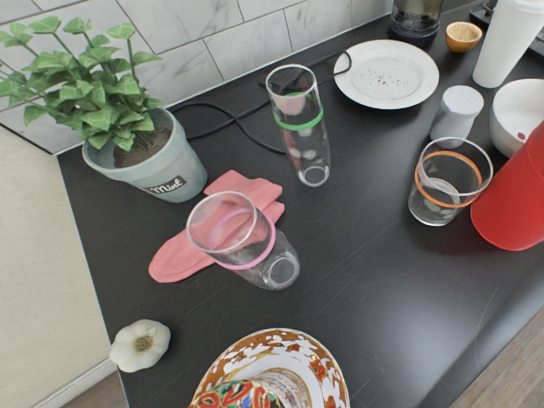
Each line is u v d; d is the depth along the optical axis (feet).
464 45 1.588
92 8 1.032
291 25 1.554
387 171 1.277
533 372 3.474
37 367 2.501
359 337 0.944
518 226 0.931
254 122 1.420
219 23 1.326
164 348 0.883
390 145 1.351
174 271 1.002
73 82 0.768
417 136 1.380
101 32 1.096
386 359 0.913
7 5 0.909
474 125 1.418
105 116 0.757
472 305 0.996
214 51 1.406
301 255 1.082
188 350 0.923
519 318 0.976
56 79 0.775
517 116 1.384
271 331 0.891
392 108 1.382
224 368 0.861
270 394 0.573
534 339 3.654
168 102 1.454
